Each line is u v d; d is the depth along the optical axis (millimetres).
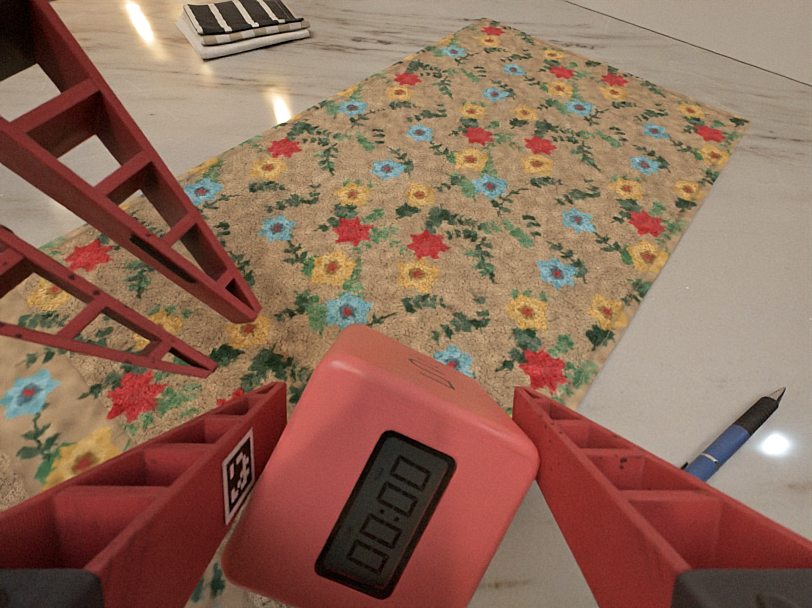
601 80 418
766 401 217
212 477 74
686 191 322
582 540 74
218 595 163
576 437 95
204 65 407
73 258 257
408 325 239
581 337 240
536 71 423
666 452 207
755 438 214
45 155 70
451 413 92
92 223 88
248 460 90
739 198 325
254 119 358
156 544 57
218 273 99
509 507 95
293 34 439
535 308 250
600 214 302
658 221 300
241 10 455
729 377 233
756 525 60
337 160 325
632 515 59
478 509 94
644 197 315
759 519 60
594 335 241
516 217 296
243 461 87
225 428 91
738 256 289
